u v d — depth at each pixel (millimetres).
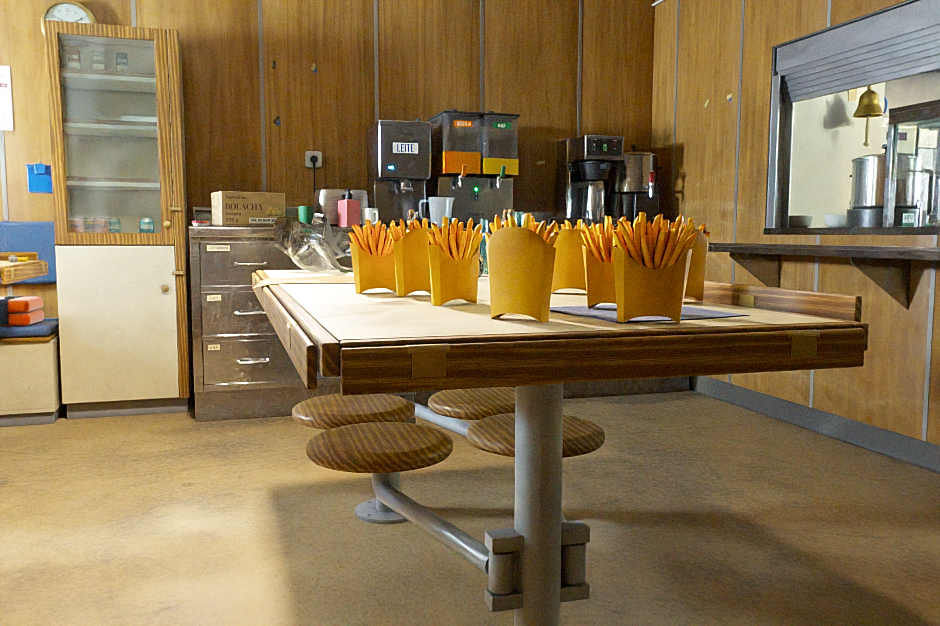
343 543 2260
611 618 1827
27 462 3056
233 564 2118
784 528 2391
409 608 1871
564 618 1825
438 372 915
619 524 2414
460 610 1862
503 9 4510
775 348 1050
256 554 2183
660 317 1160
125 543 2262
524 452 1257
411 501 1552
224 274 3628
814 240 3543
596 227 1282
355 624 1795
